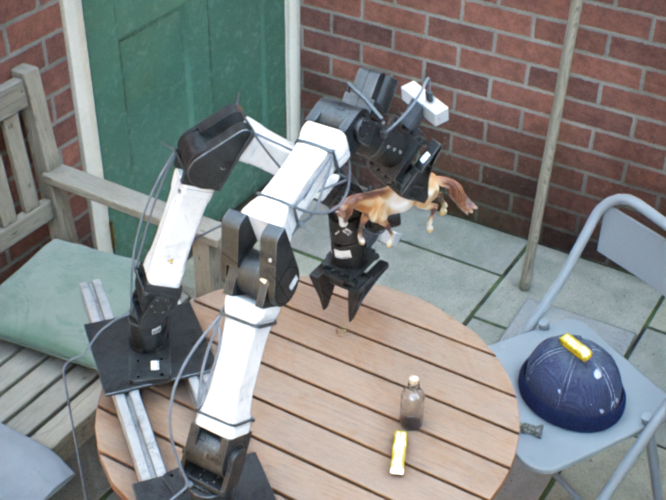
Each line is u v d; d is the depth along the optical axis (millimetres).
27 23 2574
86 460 2758
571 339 2209
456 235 3576
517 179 3466
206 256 2504
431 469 1772
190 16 3112
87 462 2752
